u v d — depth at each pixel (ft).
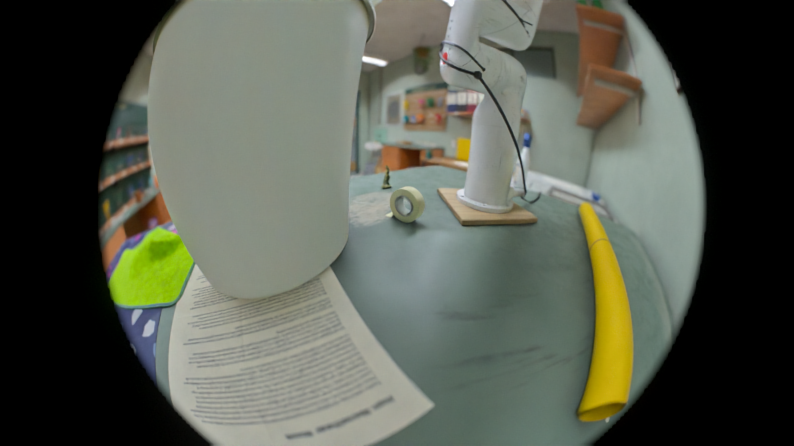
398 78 10.094
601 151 2.717
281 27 0.188
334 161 0.494
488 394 0.216
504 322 0.393
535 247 0.724
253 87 0.221
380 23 5.230
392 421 0.178
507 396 0.198
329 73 0.349
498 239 0.802
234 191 0.276
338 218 0.598
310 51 0.272
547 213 1.118
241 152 0.259
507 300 0.465
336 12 0.258
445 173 2.151
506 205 1.056
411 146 8.401
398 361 0.314
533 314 0.396
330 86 0.371
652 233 0.464
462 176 2.054
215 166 0.230
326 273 0.564
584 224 0.815
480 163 0.996
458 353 0.327
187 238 0.250
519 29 0.504
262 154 0.295
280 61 0.233
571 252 0.655
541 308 0.409
